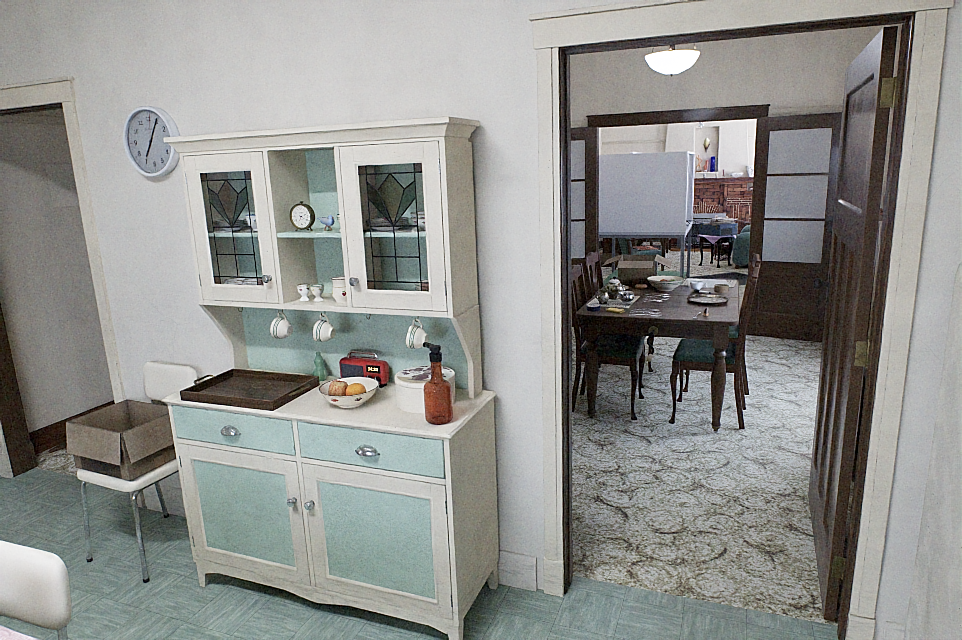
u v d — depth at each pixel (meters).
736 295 4.525
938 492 1.837
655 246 10.787
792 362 5.433
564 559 2.562
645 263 4.938
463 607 2.295
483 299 2.427
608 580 2.673
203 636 2.428
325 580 2.447
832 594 2.344
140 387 3.230
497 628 2.417
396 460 2.189
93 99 2.905
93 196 3.044
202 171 2.445
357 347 2.640
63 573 1.487
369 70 2.381
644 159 7.307
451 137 2.112
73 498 3.538
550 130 2.173
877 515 2.075
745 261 10.072
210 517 2.609
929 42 1.741
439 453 2.119
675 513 3.165
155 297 3.047
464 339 2.282
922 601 1.917
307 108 2.513
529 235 2.304
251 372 2.712
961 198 1.811
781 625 2.370
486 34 2.194
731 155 12.072
